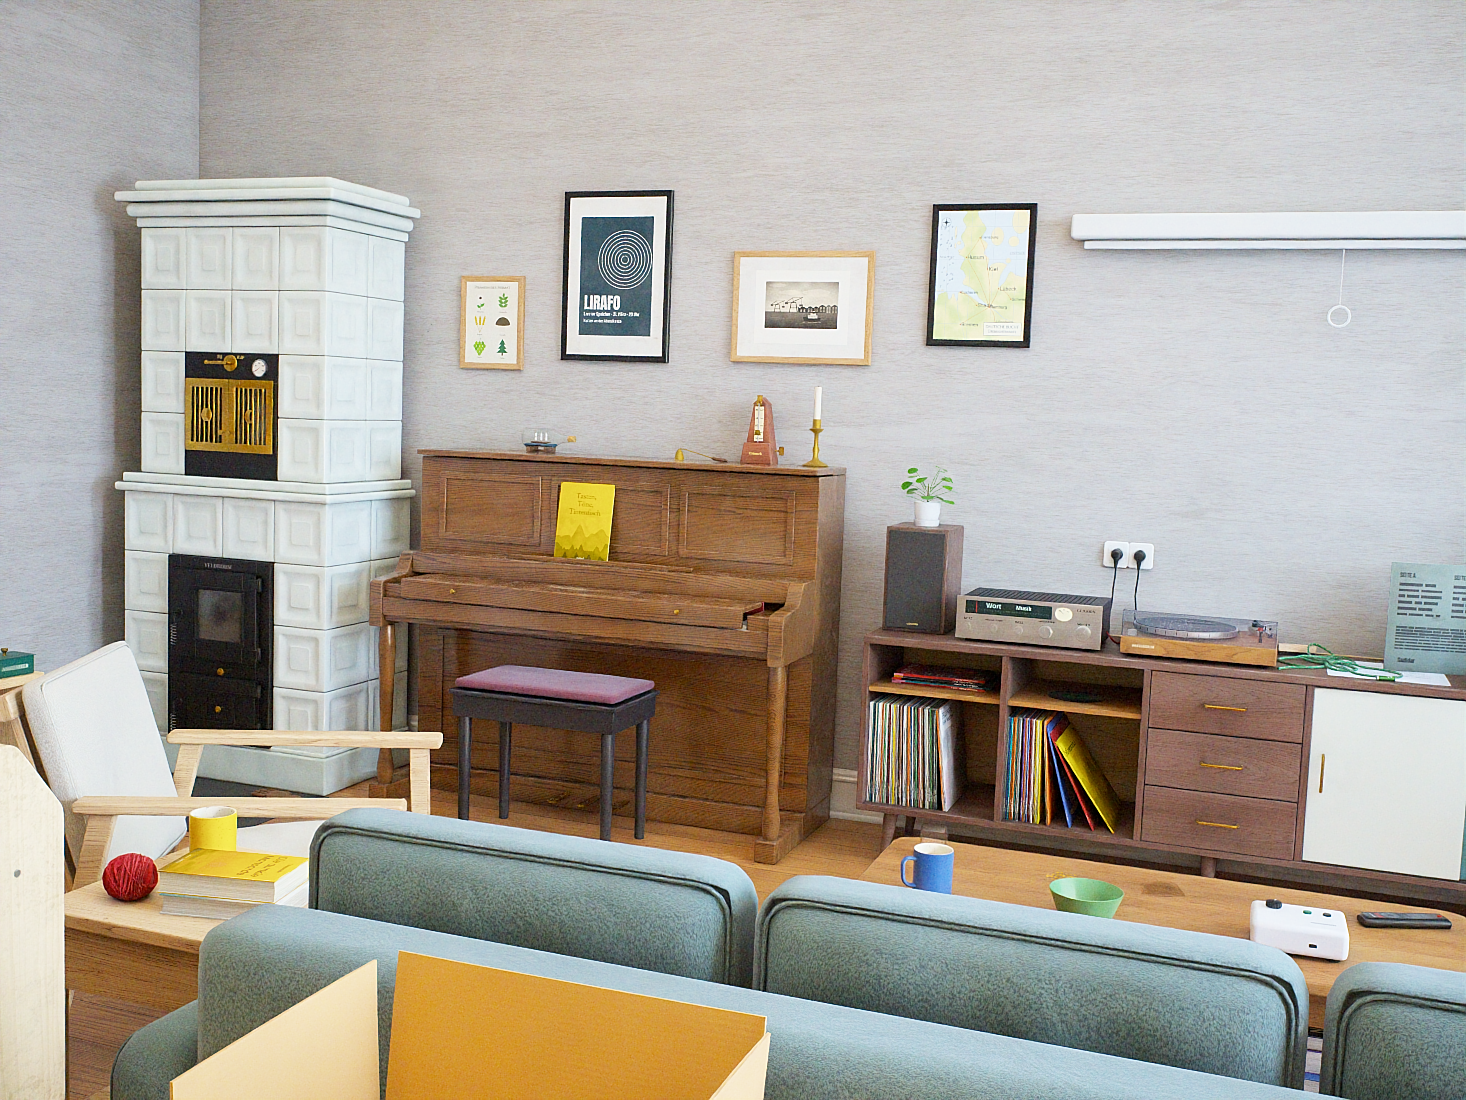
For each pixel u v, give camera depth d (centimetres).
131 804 292.3
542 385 542.5
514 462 512.2
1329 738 411.9
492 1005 151.9
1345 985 152.0
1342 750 410.9
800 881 174.6
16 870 166.8
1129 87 462.7
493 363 547.0
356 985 150.4
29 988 169.9
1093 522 476.5
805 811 484.1
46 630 532.3
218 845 264.4
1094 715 477.5
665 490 492.1
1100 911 283.4
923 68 484.8
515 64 536.7
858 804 461.1
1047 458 480.1
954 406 489.6
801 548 477.7
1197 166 457.4
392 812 195.8
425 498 525.9
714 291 516.2
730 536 486.1
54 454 530.3
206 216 521.1
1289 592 457.2
